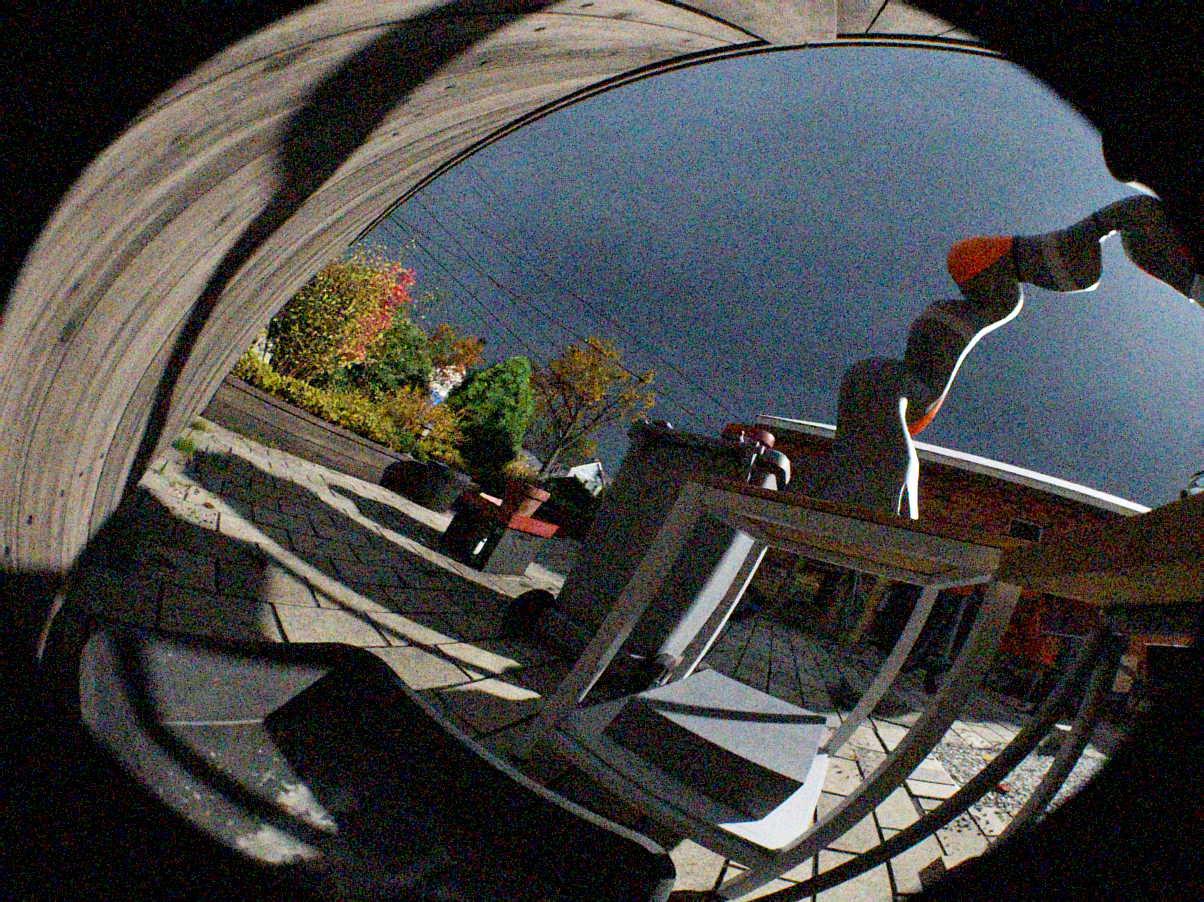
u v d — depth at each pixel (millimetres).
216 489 709
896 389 480
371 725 268
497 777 207
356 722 273
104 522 181
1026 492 3120
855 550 533
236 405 1364
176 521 434
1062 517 2615
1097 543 72
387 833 103
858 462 477
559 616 927
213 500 640
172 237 82
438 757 231
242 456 1133
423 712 274
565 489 6355
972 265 354
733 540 856
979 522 3471
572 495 6546
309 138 111
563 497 6512
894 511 399
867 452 476
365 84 77
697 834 161
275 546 684
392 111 155
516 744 363
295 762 147
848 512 336
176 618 228
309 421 1804
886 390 484
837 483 480
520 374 5763
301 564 684
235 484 841
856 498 435
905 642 442
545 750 404
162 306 143
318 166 182
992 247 291
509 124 622
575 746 332
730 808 206
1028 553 141
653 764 305
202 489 643
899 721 692
